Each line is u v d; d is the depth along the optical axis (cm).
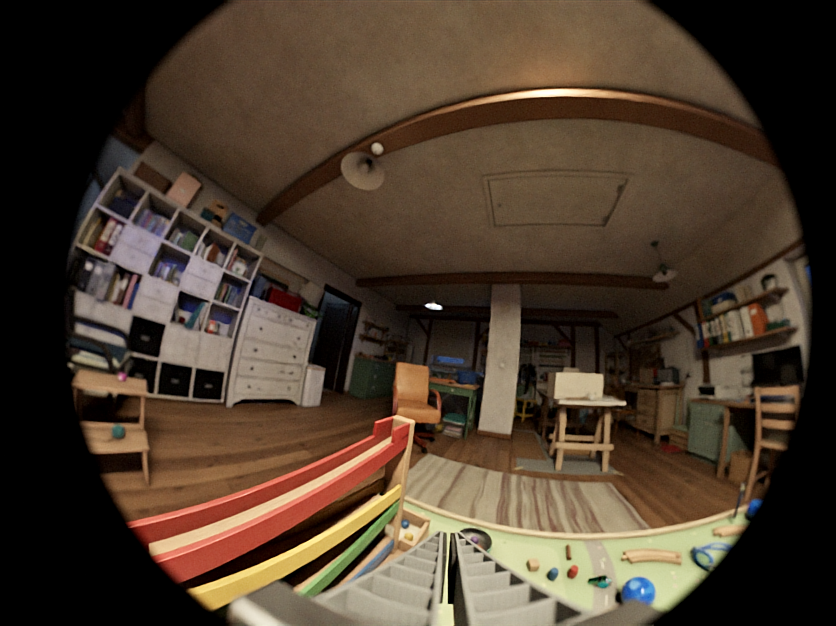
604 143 76.4
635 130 58.0
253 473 69.7
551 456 170.0
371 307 441.2
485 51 48.6
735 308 70.8
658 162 66.7
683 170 59.0
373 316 449.3
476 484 121.5
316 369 242.7
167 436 46.5
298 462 102.1
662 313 210.3
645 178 82.9
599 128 69.0
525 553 25.0
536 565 19.8
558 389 169.6
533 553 24.5
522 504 93.3
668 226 108.0
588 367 390.0
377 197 169.3
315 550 10.3
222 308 155.9
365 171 98.0
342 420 215.7
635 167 80.0
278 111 74.2
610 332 389.4
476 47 47.3
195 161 85.6
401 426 29.8
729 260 74.4
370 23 35.1
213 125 62.6
